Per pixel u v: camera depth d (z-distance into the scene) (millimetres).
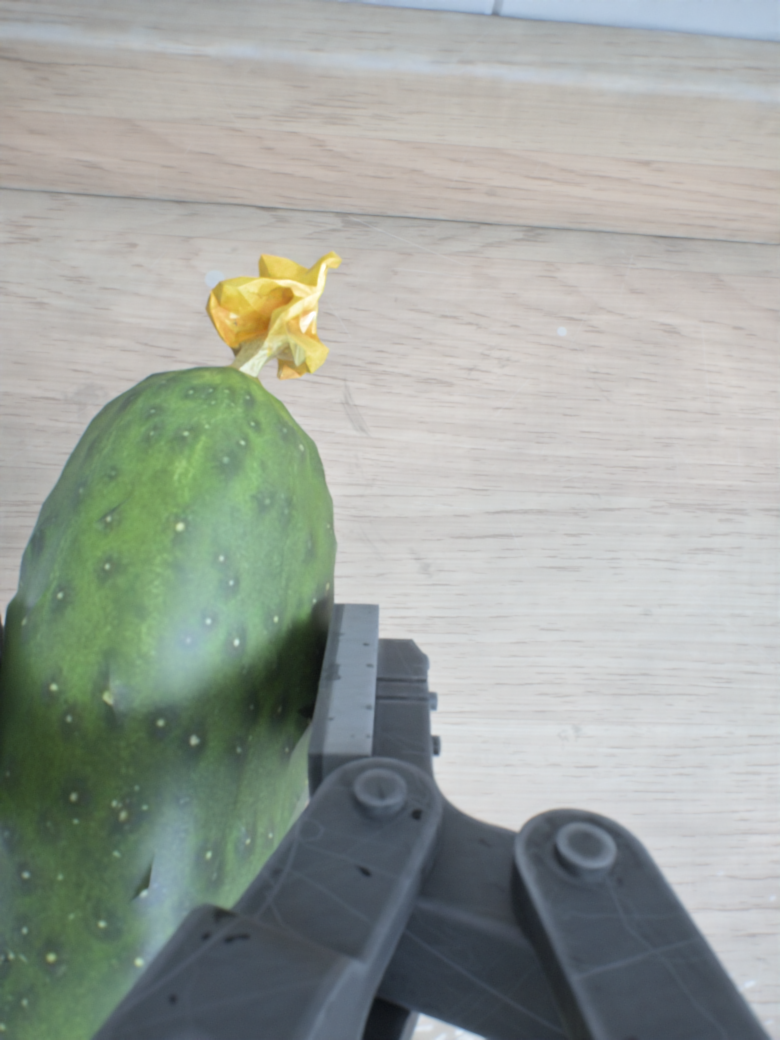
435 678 308
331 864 64
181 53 253
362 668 94
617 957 57
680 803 306
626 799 305
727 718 314
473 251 344
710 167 302
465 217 340
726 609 322
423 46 257
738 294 350
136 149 301
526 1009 66
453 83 263
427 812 70
